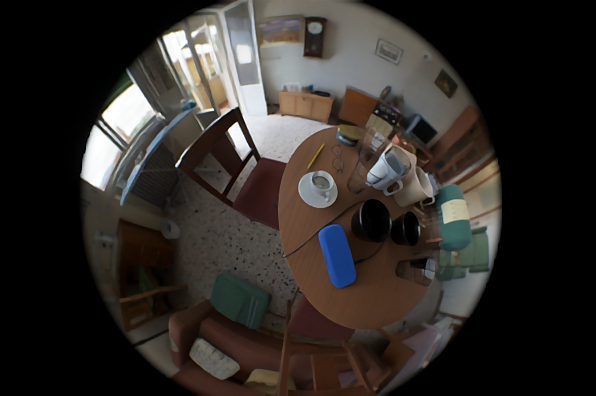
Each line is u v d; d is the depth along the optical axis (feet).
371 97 2.895
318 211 0.986
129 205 1.273
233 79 3.635
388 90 2.213
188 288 2.389
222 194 1.728
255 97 4.684
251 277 2.793
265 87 5.054
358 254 0.834
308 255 0.851
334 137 1.380
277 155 4.418
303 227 0.936
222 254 3.013
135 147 1.054
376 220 0.857
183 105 1.736
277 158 4.354
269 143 4.723
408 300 0.541
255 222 3.417
